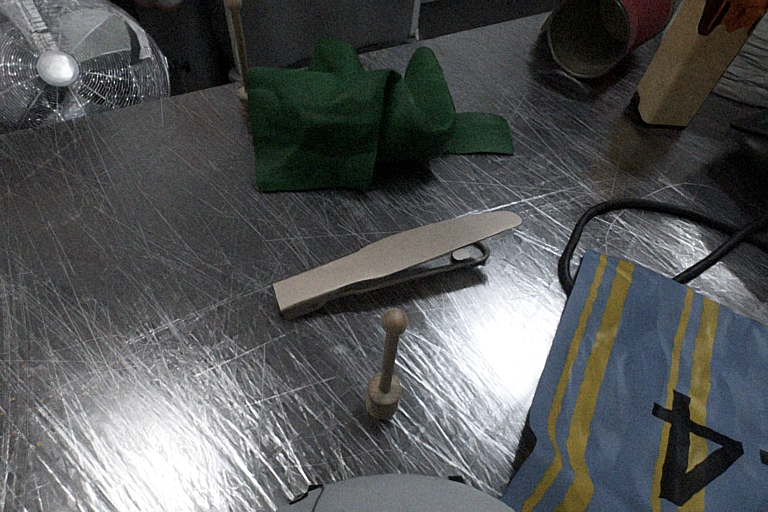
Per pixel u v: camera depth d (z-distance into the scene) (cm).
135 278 34.4
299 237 37.7
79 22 128.8
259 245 37.0
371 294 35.1
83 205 38.0
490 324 34.4
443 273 36.7
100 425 28.3
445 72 52.7
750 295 37.6
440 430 29.7
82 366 30.4
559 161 45.4
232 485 27.0
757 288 38.1
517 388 31.7
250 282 34.9
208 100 46.8
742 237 39.5
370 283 35.7
